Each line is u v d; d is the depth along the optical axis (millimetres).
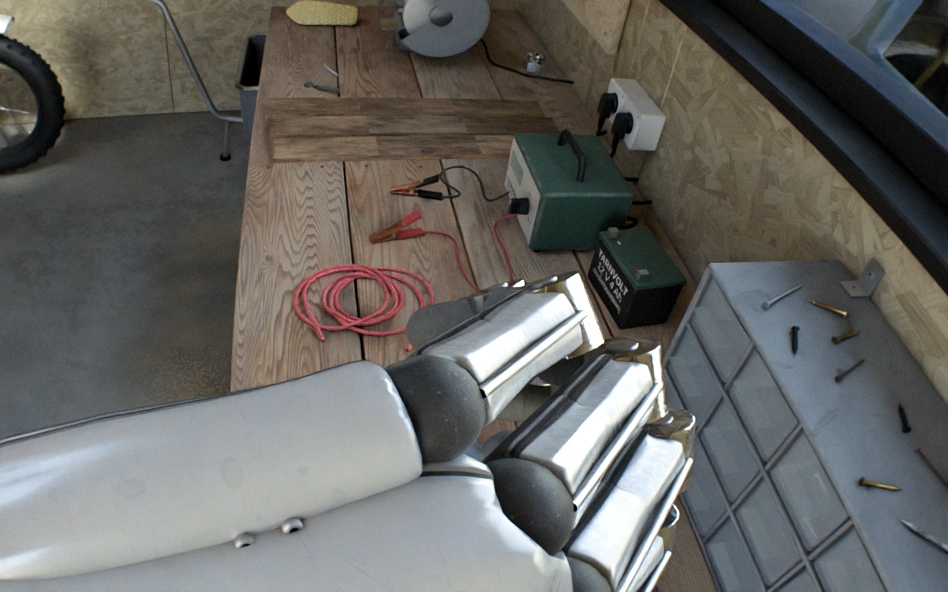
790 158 797
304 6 1564
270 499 85
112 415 89
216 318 2050
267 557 84
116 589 78
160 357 1909
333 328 870
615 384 138
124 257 2198
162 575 80
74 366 1837
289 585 83
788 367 580
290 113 1244
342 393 91
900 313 634
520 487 100
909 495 485
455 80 1432
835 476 496
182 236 2309
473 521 93
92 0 2457
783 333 612
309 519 88
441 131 1246
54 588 76
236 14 2654
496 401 105
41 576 76
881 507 475
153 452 83
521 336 118
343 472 88
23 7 2392
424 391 94
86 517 78
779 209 826
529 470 103
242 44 2756
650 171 1160
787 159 803
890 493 486
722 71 923
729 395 654
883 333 628
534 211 984
